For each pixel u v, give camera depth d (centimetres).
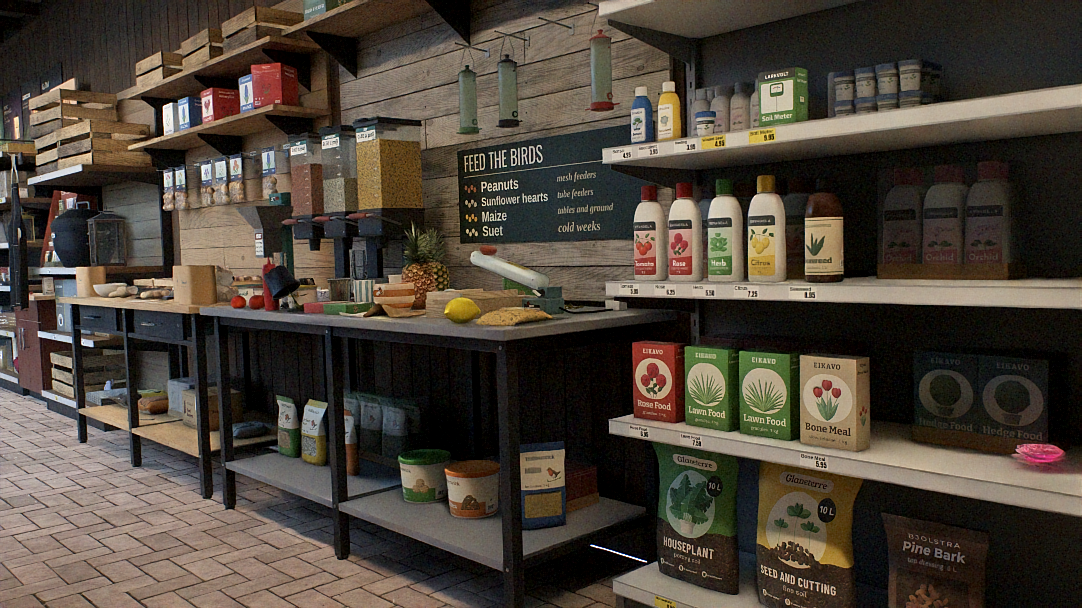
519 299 273.6
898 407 222.0
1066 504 157.7
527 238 318.1
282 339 465.0
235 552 312.1
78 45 670.4
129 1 589.2
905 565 192.2
